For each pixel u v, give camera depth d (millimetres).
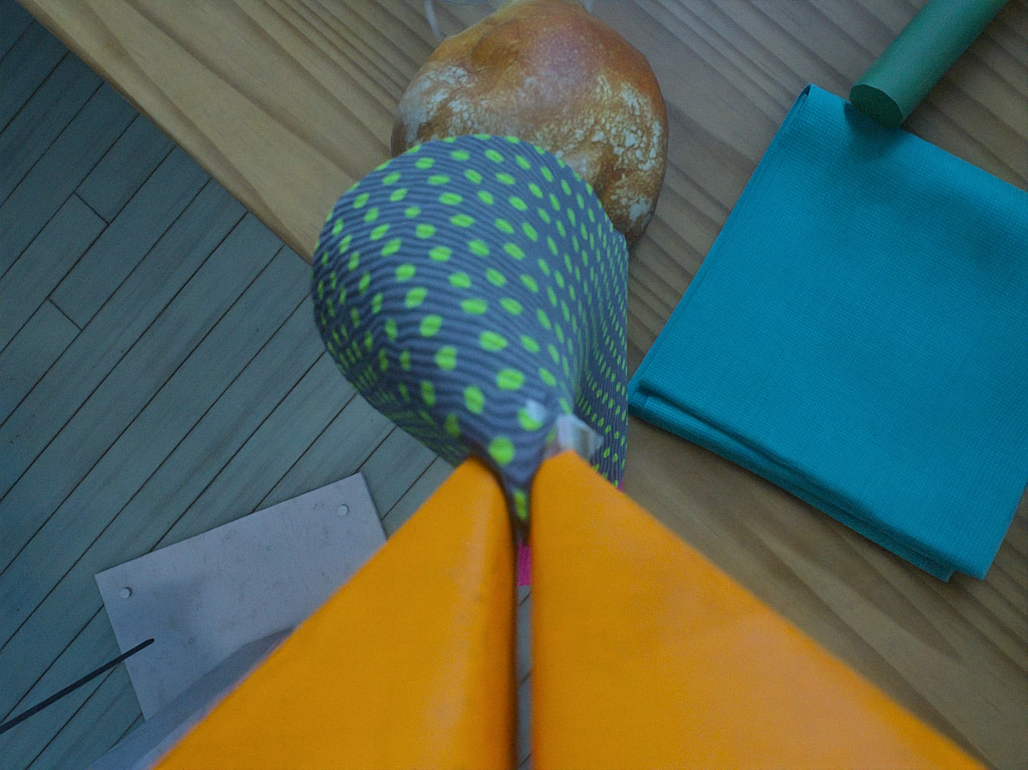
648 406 267
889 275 260
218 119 289
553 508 78
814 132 255
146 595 1226
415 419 118
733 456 266
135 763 755
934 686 262
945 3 237
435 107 225
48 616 1254
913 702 263
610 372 231
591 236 163
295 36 287
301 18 286
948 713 262
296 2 287
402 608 67
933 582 263
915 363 259
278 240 1227
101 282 1254
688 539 271
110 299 1252
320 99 285
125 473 1246
